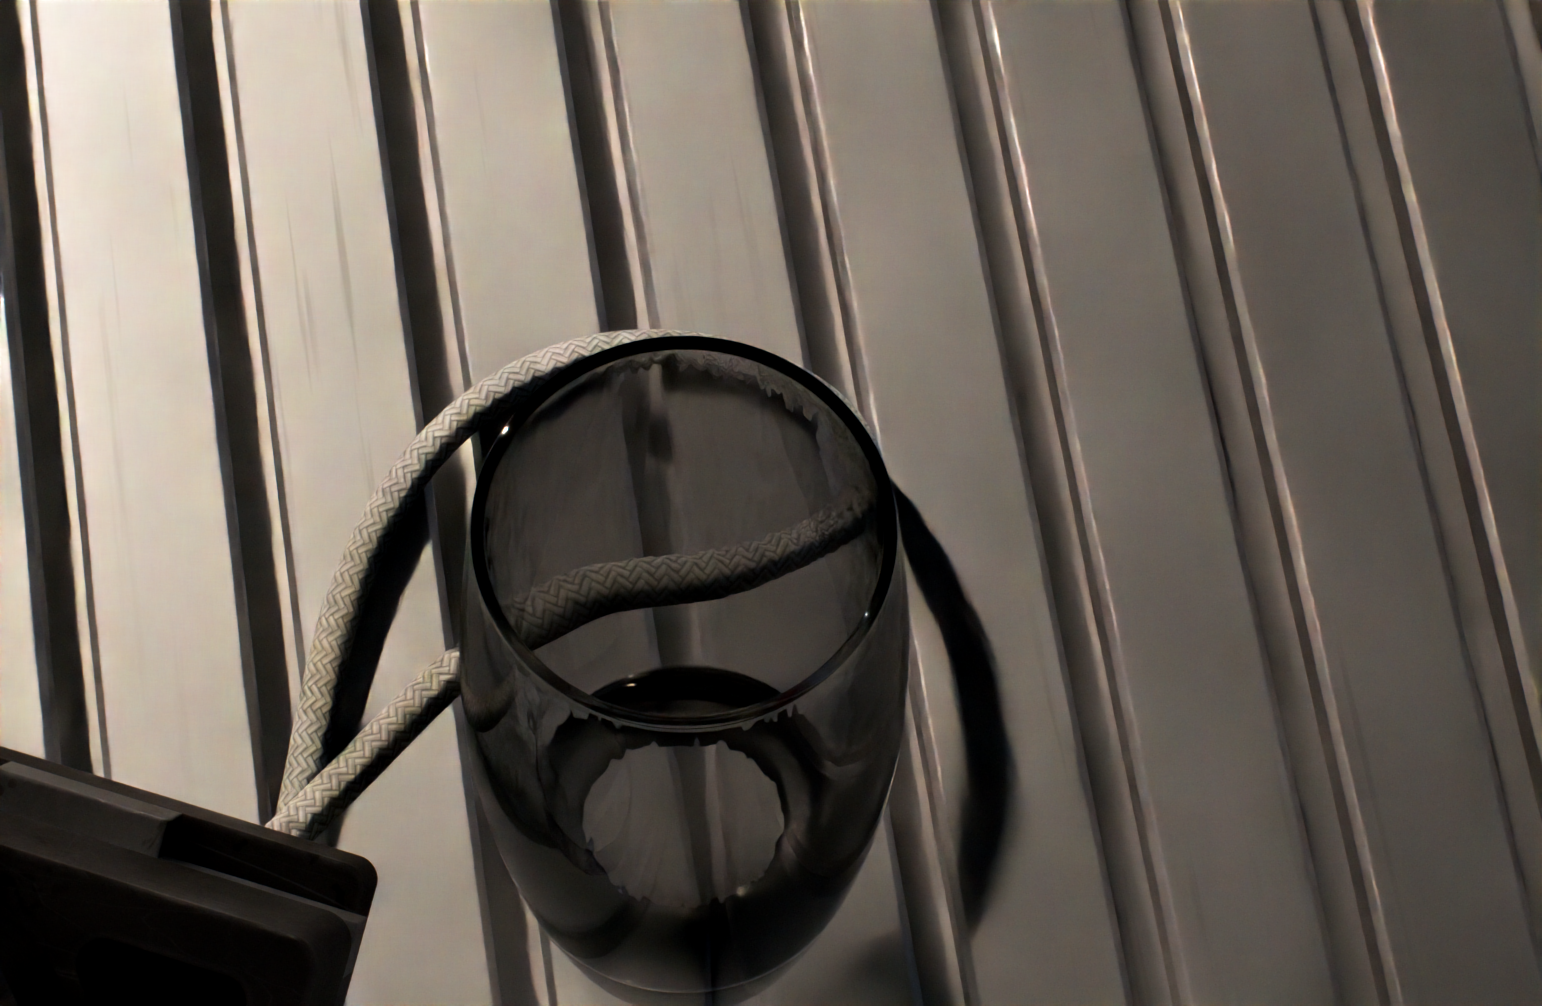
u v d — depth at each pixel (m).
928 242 0.749
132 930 0.482
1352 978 0.708
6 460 0.728
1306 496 0.730
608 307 0.756
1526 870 0.716
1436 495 0.744
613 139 0.769
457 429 0.725
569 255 0.746
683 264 0.746
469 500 0.740
